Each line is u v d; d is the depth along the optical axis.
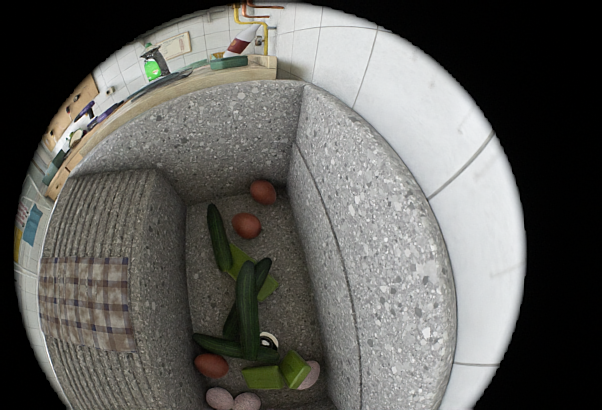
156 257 0.239
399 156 0.096
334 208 0.194
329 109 0.125
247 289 0.256
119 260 0.170
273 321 0.330
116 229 0.182
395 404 0.070
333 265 0.221
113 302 0.147
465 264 0.051
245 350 0.250
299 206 0.335
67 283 0.098
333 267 0.222
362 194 0.131
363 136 0.099
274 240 0.384
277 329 0.325
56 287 0.077
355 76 0.080
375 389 0.113
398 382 0.080
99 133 0.116
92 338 0.103
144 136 0.165
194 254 0.371
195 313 0.330
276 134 0.248
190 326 0.308
